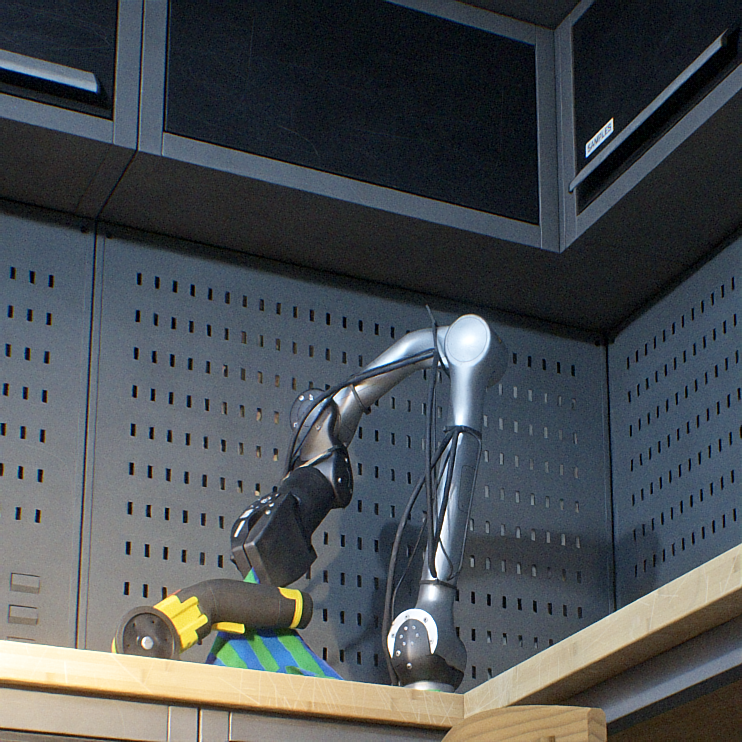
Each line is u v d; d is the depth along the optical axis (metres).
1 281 2.436
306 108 2.497
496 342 2.293
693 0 2.380
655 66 2.451
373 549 2.598
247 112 2.452
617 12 2.565
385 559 2.603
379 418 2.656
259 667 2.088
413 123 2.575
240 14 2.485
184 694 1.847
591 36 2.629
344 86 2.536
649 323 2.772
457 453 2.271
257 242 2.596
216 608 2.044
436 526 2.220
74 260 2.493
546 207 2.647
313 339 2.637
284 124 2.474
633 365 2.801
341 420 2.348
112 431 2.457
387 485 2.635
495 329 2.791
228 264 2.603
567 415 2.814
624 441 2.800
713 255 2.629
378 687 1.951
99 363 2.473
